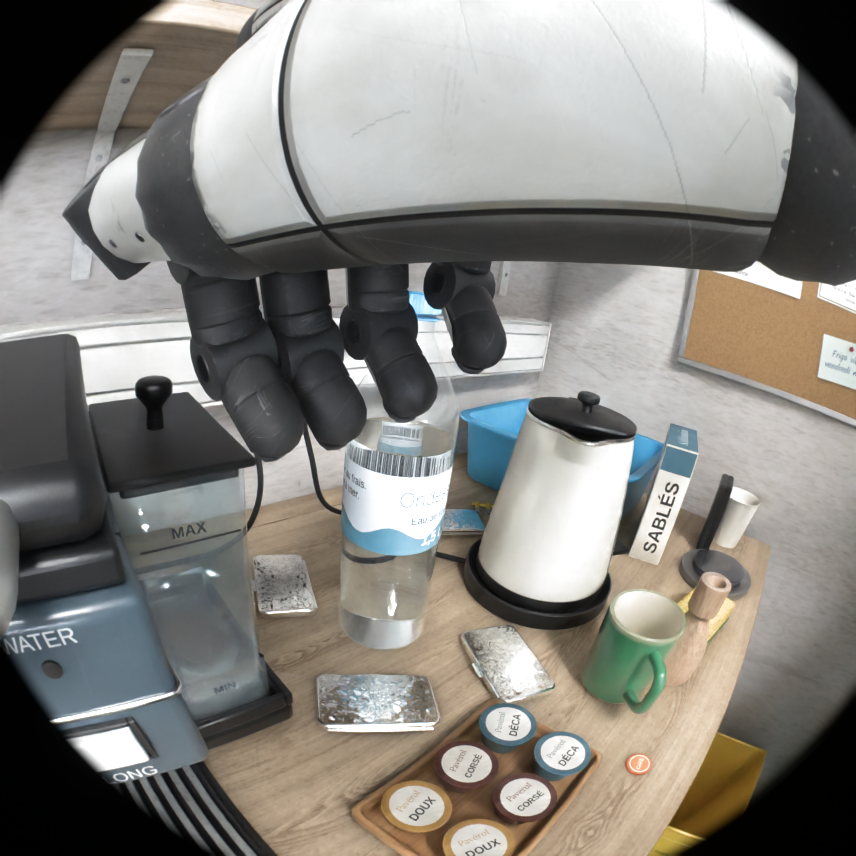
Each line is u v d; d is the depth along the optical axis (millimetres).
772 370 669
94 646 59
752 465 722
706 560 562
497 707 303
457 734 289
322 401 135
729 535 636
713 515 606
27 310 292
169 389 219
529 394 1029
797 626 637
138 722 68
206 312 107
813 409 612
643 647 314
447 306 148
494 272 811
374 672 360
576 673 382
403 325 153
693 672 374
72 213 58
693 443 576
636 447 813
